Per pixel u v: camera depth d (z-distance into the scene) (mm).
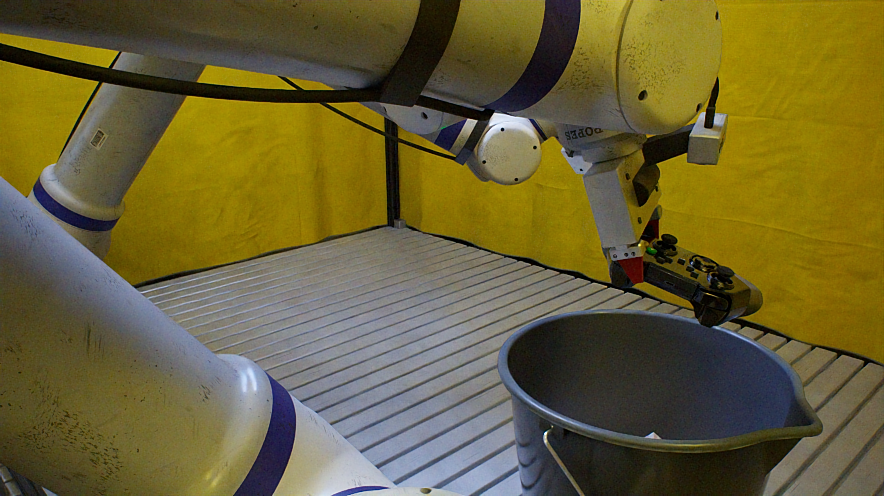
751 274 1513
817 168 1351
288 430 503
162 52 297
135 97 1223
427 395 1246
